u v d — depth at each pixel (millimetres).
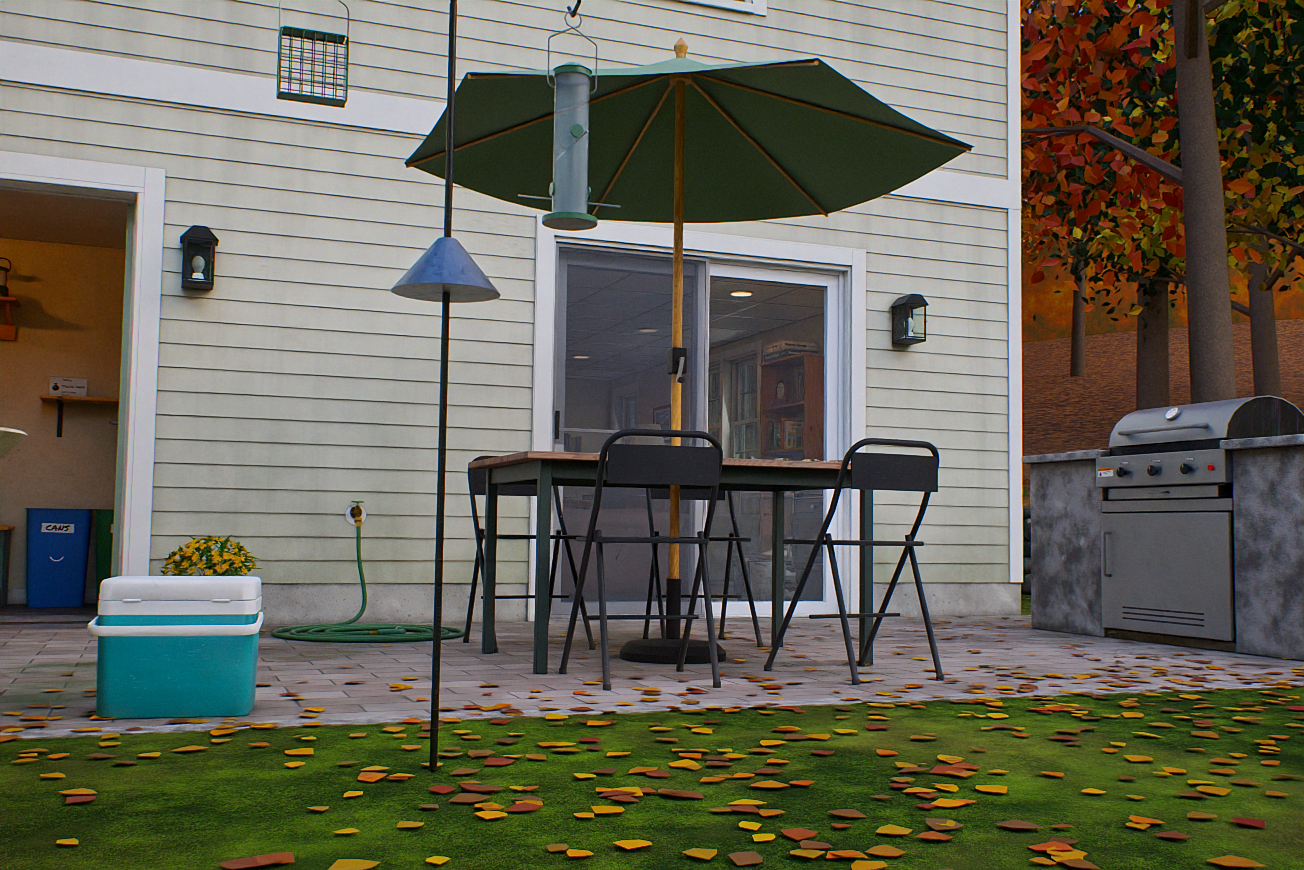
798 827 2085
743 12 7340
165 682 3165
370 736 2934
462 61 6715
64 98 6000
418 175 6588
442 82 6668
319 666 4374
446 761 2631
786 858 1886
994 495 7770
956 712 3472
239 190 6261
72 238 7629
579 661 4653
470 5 6748
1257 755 2863
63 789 2314
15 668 4212
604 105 5077
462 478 6576
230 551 6139
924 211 7711
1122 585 6028
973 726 3222
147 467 6018
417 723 3074
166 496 6052
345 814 2135
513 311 6729
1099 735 3110
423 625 6031
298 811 2154
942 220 7751
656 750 2796
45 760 2595
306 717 3201
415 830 2028
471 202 6682
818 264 7426
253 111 6292
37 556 7247
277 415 6256
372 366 6442
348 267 6431
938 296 7707
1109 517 6127
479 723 3150
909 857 1903
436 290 2560
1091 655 5203
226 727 2990
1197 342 11822
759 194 5683
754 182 5607
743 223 7261
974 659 4953
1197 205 11891
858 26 7623
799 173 5498
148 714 3152
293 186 6353
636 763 2637
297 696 3594
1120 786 2476
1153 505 5883
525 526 6682
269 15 6365
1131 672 4526
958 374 7732
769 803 2266
